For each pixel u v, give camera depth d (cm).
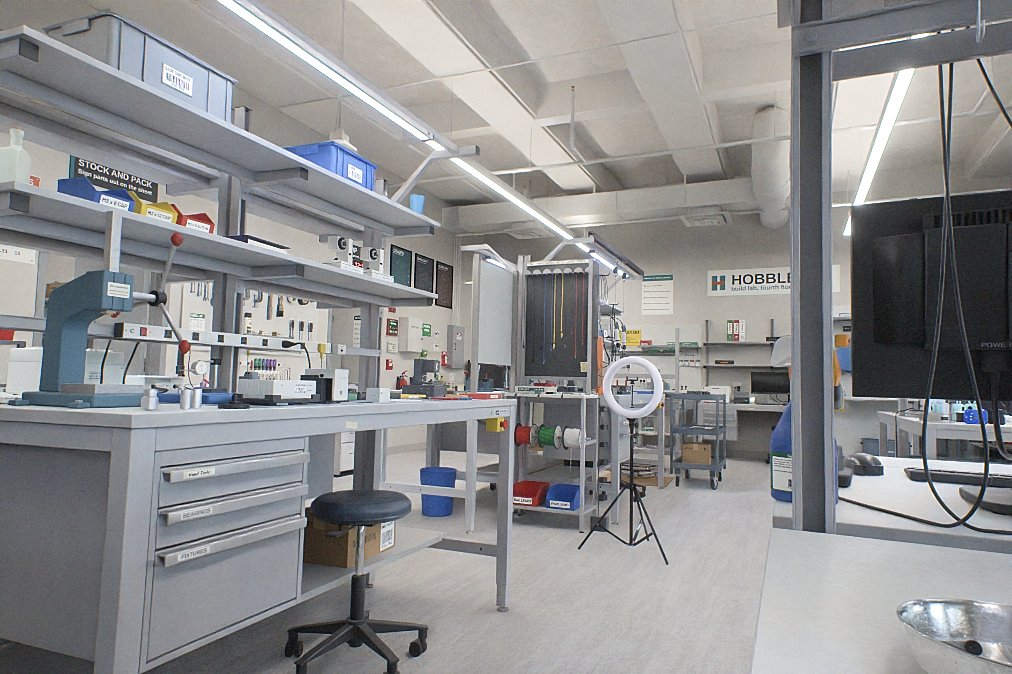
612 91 643.5
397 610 276.3
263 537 147.8
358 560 223.5
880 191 878.7
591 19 554.8
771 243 927.5
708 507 529.2
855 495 93.9
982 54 72.5
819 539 65.6
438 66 565.9
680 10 486.8
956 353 95.6
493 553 280.3
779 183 731.0
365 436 312.6
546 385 491.6
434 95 707.4
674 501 552.3
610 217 895.2
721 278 949.7
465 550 285.7
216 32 522.1
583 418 431.1
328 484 312.1
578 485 459.7
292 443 159.8
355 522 209.9
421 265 920.4
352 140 745.4
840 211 895.8
